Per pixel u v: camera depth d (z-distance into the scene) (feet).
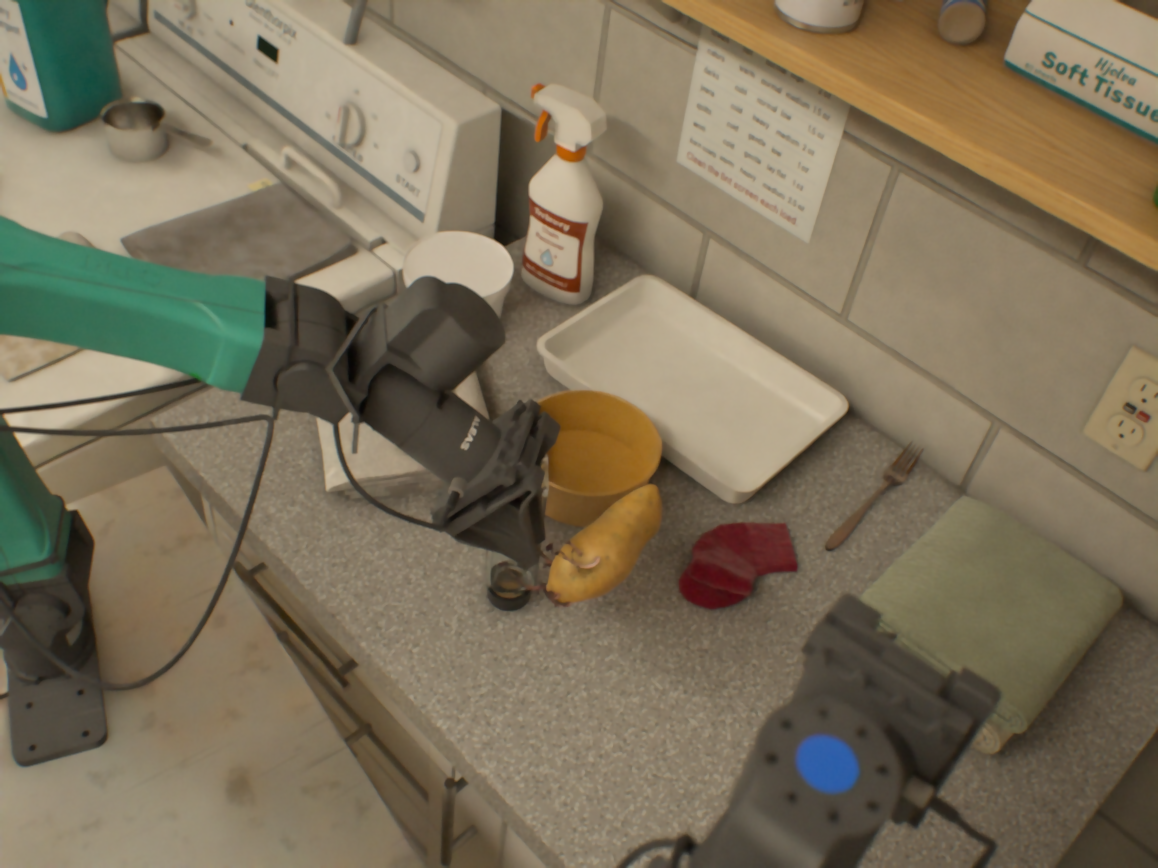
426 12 5.151
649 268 4.846
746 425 4.246
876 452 4.229
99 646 3.261
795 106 3.906
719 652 3.544
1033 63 2.764
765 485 4.055
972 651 3.335
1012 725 3.273
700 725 3.360
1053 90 2.757
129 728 3.097
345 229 4.832
